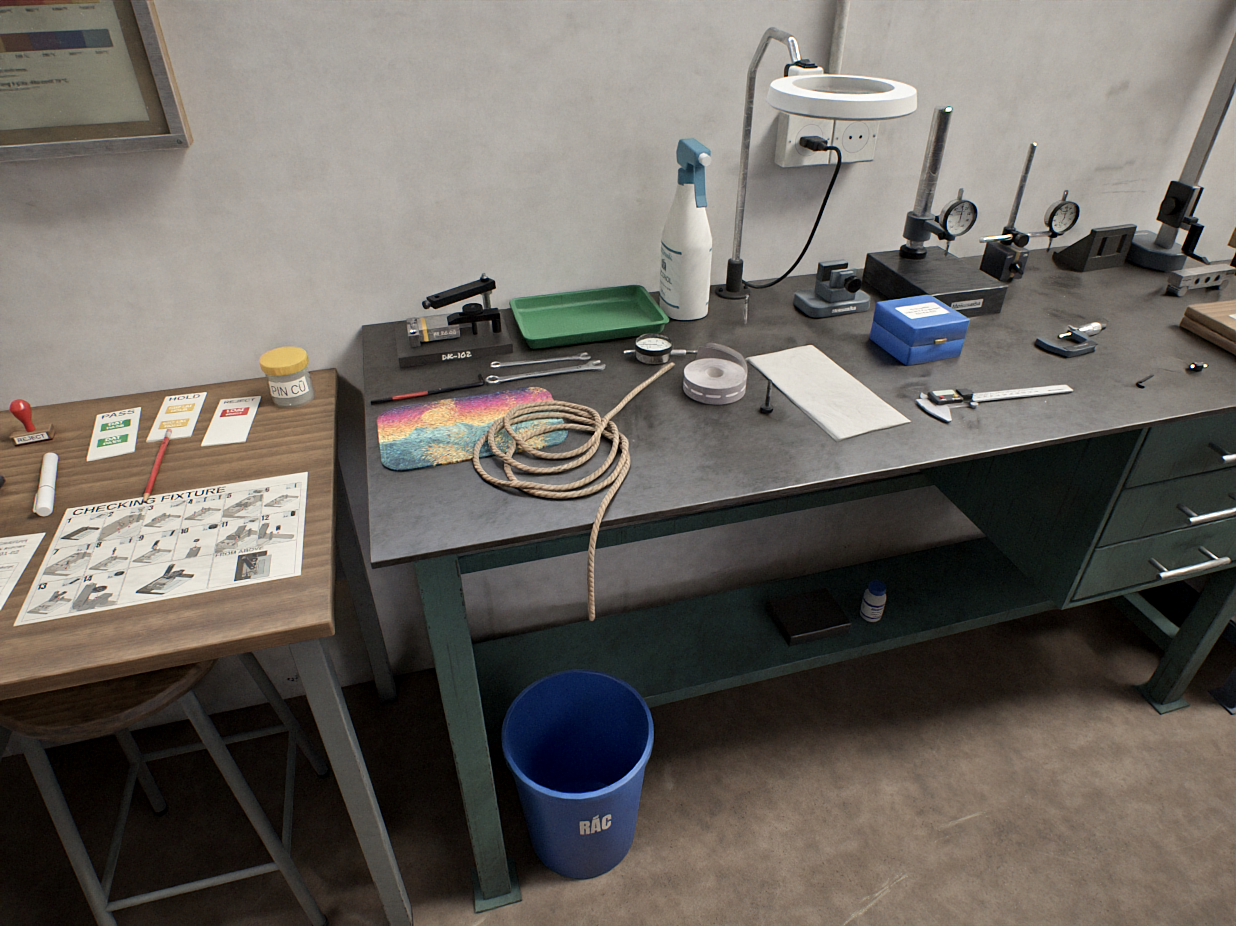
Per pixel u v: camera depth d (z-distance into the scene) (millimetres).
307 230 1184
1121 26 1367
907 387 1121
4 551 934
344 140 1130
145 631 832
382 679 1655
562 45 1140
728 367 1114
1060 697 1711
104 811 1487
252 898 1358
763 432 1024
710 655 1599
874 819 1481
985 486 1493
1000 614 1700
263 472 1068
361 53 1076
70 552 933
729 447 995
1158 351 1216
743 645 1621
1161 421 1055
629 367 1168
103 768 1563
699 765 1576
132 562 919
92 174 1065
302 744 1464
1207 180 1614
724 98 1248
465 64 1119
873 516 1906
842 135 1299
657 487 926
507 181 1227
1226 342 1216
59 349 1179
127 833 1452
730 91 1244
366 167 1158
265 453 1106
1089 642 1840
